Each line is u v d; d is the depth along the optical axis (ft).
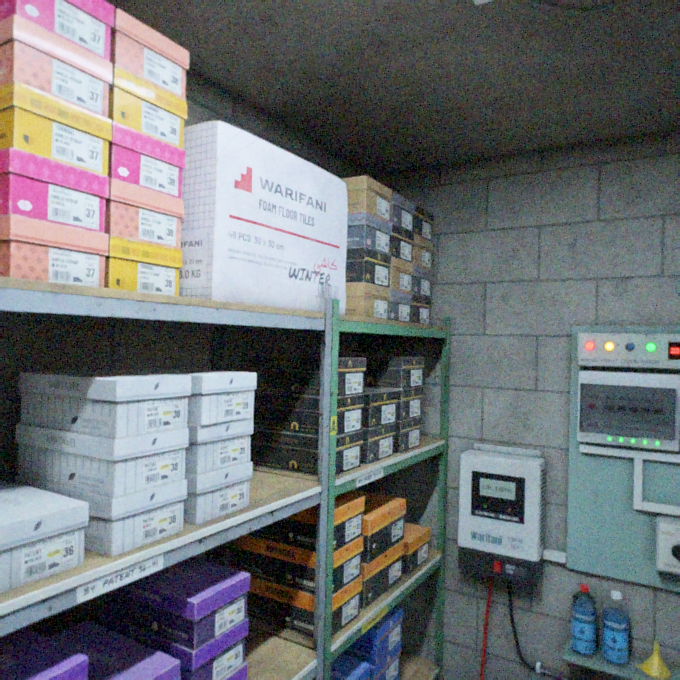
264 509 4.143
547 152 7.027
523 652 7.068
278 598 5.318
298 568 5.222
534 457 6.972
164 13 4.308
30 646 3.092
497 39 4.554
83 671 2.982
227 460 3.934
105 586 3.008
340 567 5.246
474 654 7.390
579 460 6.711
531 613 7.027
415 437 6.703
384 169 7.994
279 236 4.389
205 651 3.762
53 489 3.369
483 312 7.409
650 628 6.356
